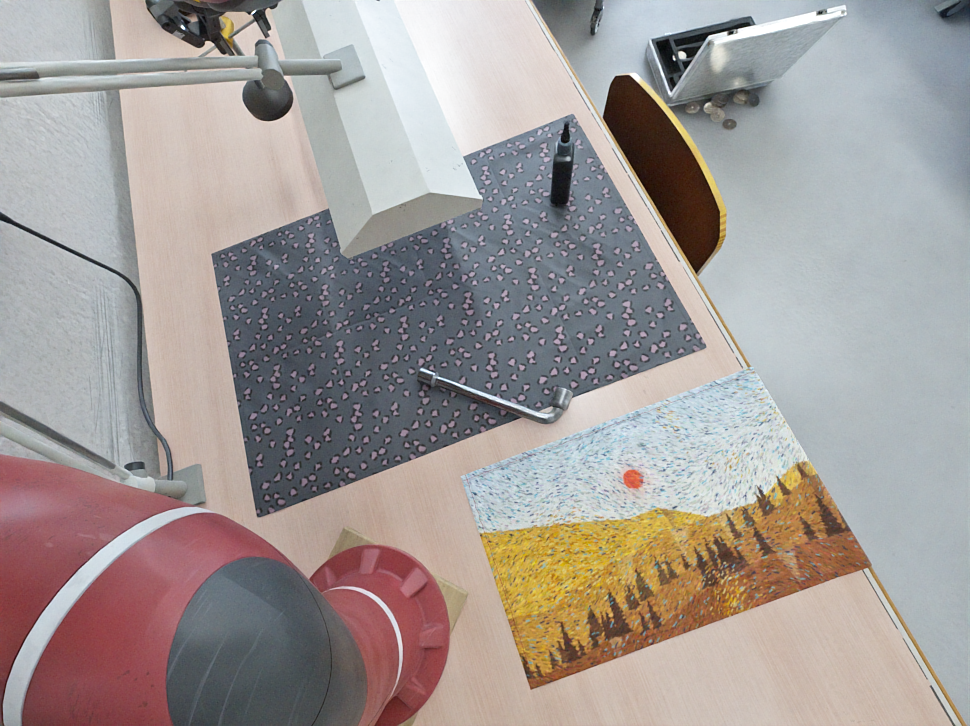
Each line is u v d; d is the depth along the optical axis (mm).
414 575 537
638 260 652
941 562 1124
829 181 1471
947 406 1227
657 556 535
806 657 488
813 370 1301
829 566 509
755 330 1357
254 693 217
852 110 1539
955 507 1155
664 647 507
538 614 533
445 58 822
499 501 577
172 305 736
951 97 1505
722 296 1402
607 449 579
